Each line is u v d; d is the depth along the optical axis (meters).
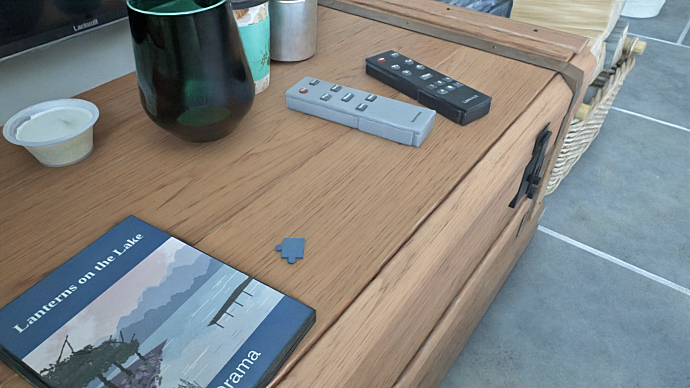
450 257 0.443
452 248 0.437
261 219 0.425
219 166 0.483
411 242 0.411
